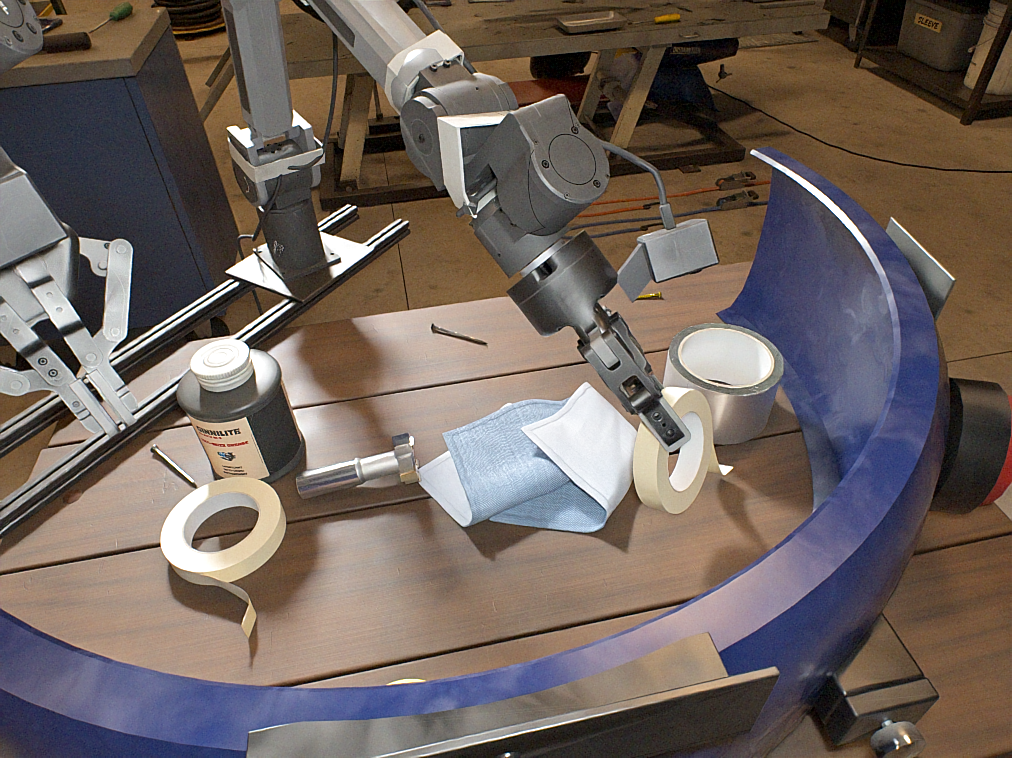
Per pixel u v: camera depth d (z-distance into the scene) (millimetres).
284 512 610
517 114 418
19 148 1551
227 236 2105
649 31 2495
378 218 2680
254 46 664
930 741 452
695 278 873
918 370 424
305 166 776
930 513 589
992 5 3078
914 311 470
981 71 3057
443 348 781
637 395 462
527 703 278
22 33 328
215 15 4784
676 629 300
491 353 771
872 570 337
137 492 633
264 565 569
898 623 514
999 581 538
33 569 578
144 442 682
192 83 3991
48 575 568
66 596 553
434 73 480
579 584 547
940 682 480
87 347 382
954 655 495
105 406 723
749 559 560
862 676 364
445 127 453
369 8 503
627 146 3129
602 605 533
